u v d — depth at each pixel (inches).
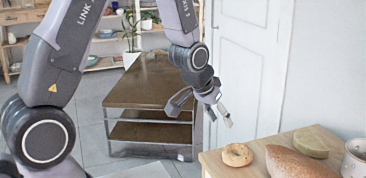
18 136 14.46
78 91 128.60
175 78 92.98
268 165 28.91
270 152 29.18
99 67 150.66
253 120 55.62
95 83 136.83
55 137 15.72
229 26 58.48
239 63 57.22
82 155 85.84
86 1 15.27
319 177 23.36
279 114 46.85
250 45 52.64
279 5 43.38
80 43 15.66
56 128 15.64
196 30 21.34
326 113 37.84
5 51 147.39
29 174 15.70
